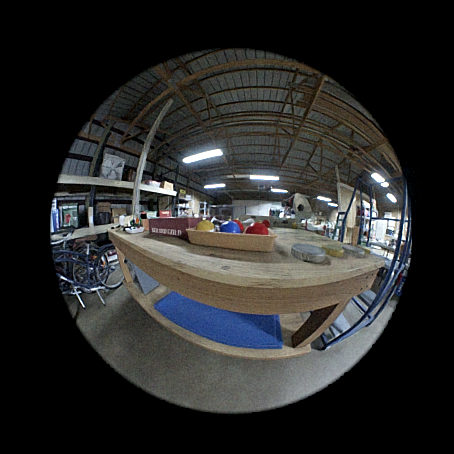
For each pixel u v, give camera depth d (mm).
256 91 741
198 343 266
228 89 722
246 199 8735
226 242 218
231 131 3109
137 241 215
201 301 163
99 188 603
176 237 310
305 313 563
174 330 307
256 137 3300
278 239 326
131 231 305
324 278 90
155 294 551
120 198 1482
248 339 289
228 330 353
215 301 154
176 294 583
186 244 241
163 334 351
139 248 180
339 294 90
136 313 407
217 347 258
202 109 1507
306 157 3497
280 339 258
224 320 437
